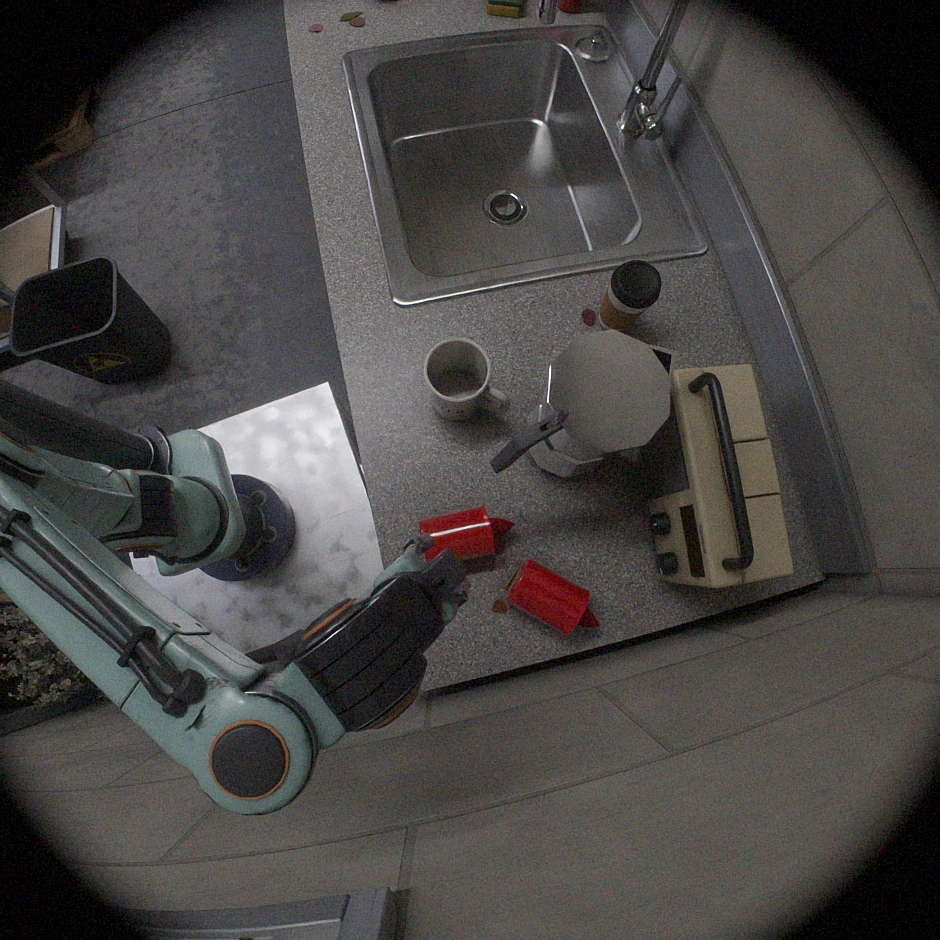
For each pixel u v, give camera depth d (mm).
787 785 256
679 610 641
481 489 656
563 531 651
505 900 226
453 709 576
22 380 1581
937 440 445
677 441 544
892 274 451
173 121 1761
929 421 451
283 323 1639
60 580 191
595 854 247
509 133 937
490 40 772
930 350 430
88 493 326
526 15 790
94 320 1506
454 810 333
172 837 356
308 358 1623
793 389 636
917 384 456
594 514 656
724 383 539
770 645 509
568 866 242
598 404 467
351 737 551
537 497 657
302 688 199
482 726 496
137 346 1400
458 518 592
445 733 499
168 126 1756
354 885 262
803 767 268
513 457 486
